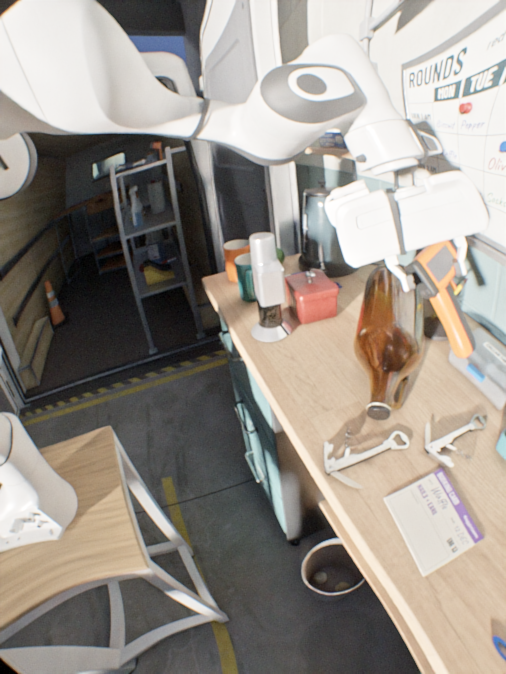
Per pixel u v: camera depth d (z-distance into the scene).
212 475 1.466
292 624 0.819
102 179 4.455
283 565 1.067
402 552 0.304
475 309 0.672
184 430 1.709
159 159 1.829
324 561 0.995
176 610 0.875
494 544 0.270
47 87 0.194
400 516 0.348
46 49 0.182
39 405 1.934
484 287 0.619
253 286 0.806
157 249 2.501
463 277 0.682
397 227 0.342
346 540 0.874
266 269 0.597
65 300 3.427
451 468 0.389
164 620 0.835
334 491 0.402
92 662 0.586
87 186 4.389
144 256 2.782
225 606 0.905
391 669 0.684
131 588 0.938
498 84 0.396
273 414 0.730
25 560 0.415
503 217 0.474
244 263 0.847
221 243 1.913
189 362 2.186
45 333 2.543
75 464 0.626
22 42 0.179
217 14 0.890
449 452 0.413
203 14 1.642
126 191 3.757
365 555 0.330
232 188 1.381
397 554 0.304
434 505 0.346
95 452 0.659
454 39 0.431
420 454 0.424
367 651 0.716
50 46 0.182
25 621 0.377
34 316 2.644
